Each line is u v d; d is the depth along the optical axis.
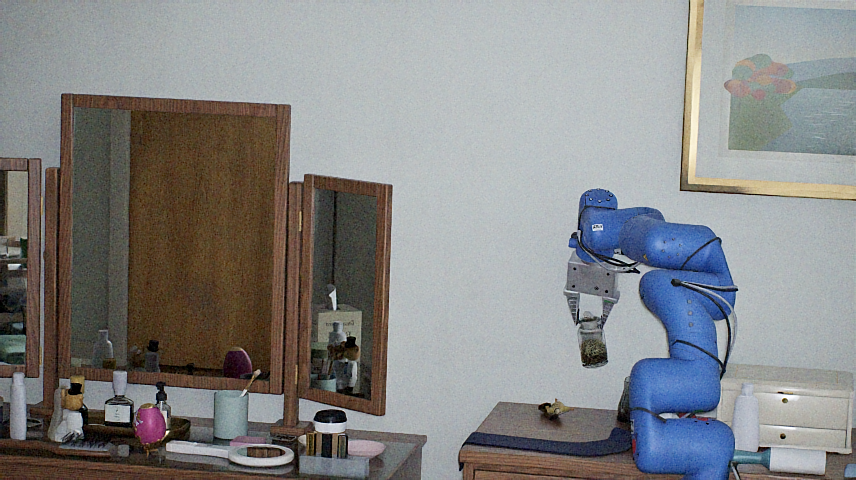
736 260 4.480
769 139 4.416
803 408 4.238
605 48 4.475
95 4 4.672
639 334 4.539
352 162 4.609
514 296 4.579
